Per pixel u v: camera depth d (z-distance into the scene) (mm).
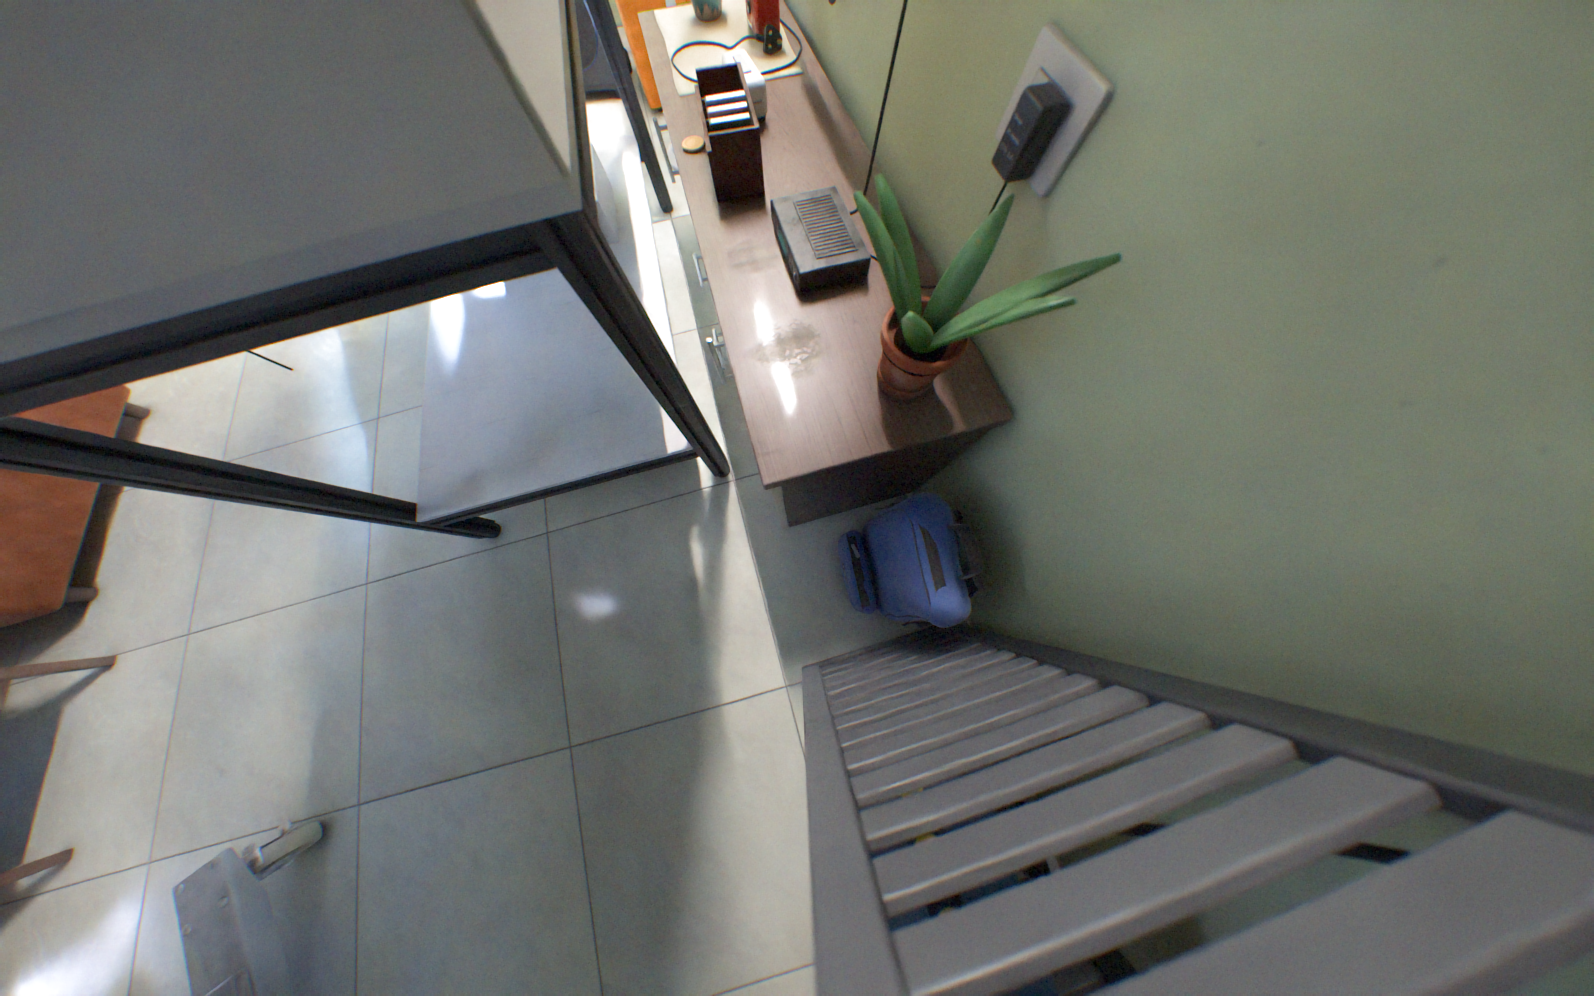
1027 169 336
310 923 714
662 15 779
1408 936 111
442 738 815
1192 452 285
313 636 885
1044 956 142
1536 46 127
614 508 967
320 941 705
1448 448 170
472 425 783
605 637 874
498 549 941
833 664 747
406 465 1018
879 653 728
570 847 751
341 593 915
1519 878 115
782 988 677
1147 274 281
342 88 174
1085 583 437
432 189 225
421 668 859
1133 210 277
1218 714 244
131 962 695
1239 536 268
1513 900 111
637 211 960
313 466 1025
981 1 346
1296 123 187
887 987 142
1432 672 192
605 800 776
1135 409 322
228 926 597
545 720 823
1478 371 157
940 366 380
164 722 831
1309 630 240
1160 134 246
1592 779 132
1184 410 283
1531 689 163
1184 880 151
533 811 771
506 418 785
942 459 631
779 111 667
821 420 475
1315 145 183
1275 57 187
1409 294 169
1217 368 254
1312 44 174
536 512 968
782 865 737
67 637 894
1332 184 182
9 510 814
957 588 527
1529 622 160
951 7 382
